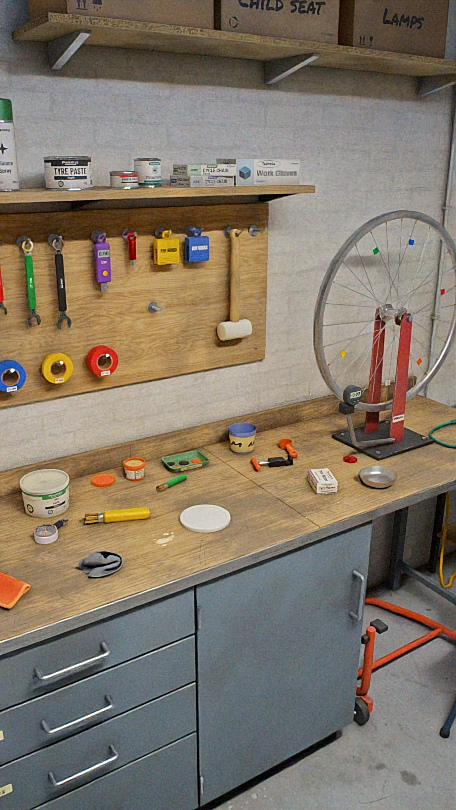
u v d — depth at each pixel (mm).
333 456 2140
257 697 1823
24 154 1664
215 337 2113
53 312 1805
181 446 2162
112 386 1967
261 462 2061
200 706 1710
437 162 2441
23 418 1867
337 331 2414
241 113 1955
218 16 1596
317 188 2183
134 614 1503
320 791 2006
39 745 1466
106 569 1529
